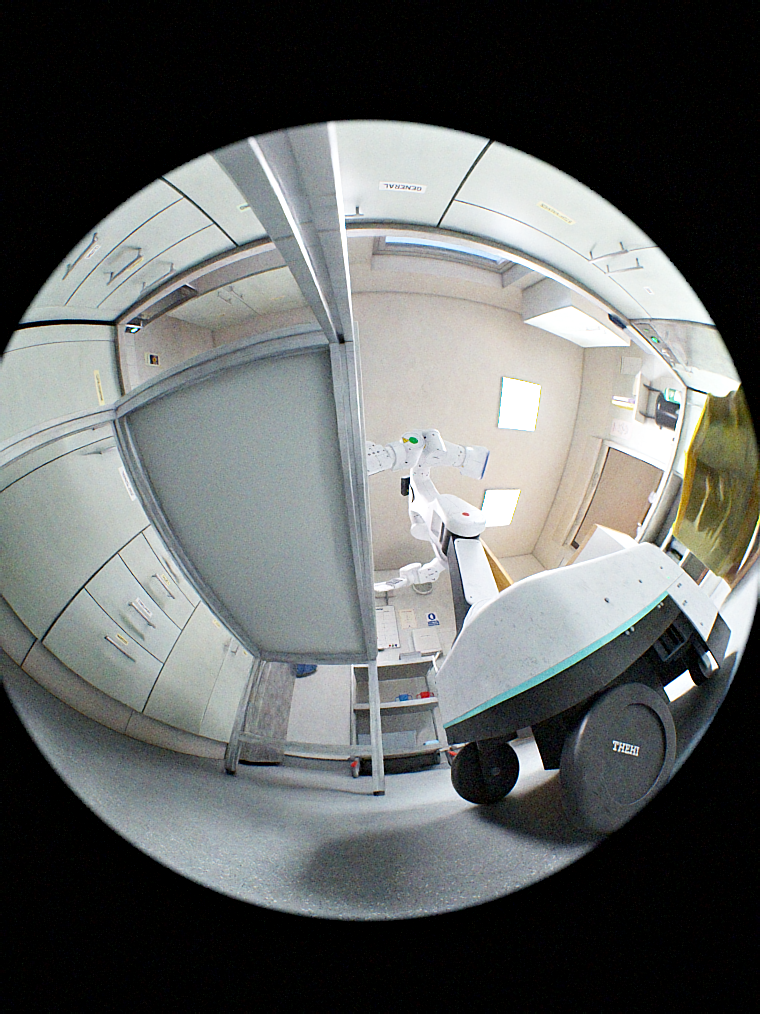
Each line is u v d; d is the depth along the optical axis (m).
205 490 0.484
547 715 0.123
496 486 2.465
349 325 0.227
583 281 0.229
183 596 0.789
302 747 0.587
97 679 0.247
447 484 2.444
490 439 2.141
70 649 0.192
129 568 0.517
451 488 2.473
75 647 0.214
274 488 0.493
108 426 0.401
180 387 0.326
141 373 0.791
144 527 0.611
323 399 0.391
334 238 0.064
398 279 1.125
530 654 0.182
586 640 0.147
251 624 0.835
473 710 0.231
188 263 0.226
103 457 0.403
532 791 0.155
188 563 0.605
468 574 0.518
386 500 2.540
